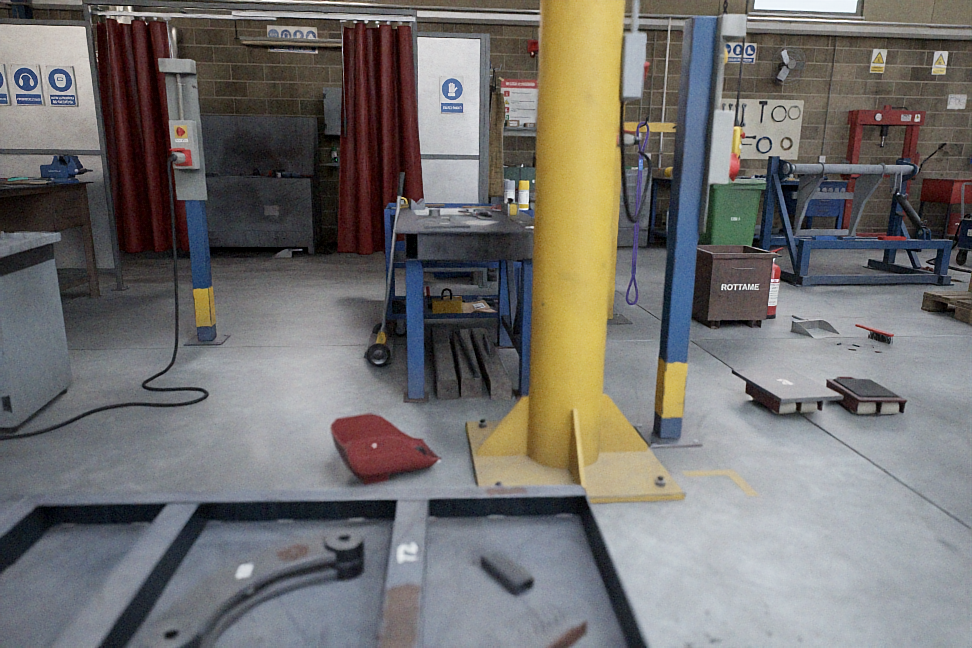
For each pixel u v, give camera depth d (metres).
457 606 1.721
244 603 1.668
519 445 2.564
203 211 3.984
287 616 1.676
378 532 2.054
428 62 5.531
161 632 1.469
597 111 2.173
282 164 8.345
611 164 2.262
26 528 1.930
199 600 1.599
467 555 1.942
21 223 4.760
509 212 3.625
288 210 7.735
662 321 2.731
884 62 9.177
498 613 1.697
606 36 2.127
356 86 5.367
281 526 2.080
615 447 2.608
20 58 5.218
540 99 2.247
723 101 9.051
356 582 1.813
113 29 5.221
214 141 8.200
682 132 2.502
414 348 3.144
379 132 5.610
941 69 9.282
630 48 2.191
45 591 1.759
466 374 3.285
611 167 2.265
